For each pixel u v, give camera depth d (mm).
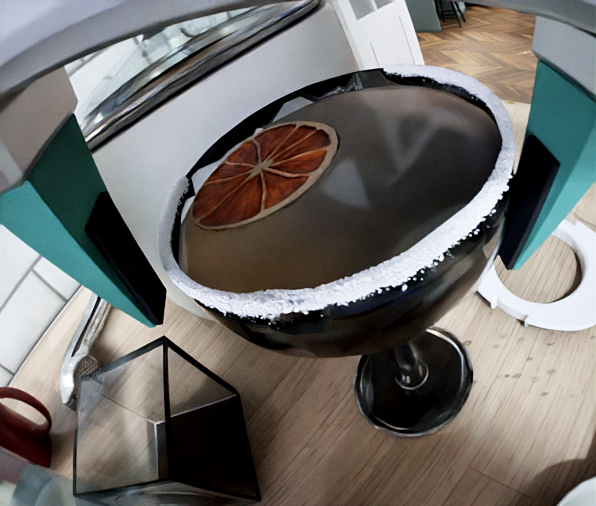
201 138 142
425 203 67
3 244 329
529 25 2515
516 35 2422
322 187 84
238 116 142
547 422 134
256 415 209
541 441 129
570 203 56
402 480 150
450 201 65
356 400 191
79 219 50
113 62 361
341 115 106
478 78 2093
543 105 51
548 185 55
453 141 76
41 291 383
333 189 82
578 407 129
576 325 145
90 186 54
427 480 144
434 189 69
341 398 195
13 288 352
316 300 53
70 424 265
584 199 201
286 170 95
